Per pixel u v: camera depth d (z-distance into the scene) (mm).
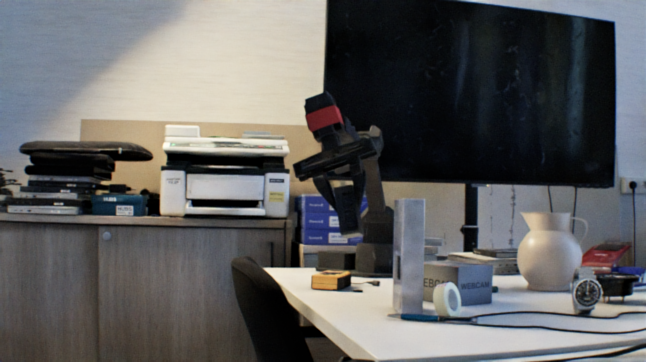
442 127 2403
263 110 2702
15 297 2031
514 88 2448
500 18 2430
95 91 2585
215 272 2133
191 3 2668
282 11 2734
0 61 2516
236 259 1330
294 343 1094
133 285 2084
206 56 2670
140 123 2600
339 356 2108
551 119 2480
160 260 2103
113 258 2076
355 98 2343
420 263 1053
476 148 2428
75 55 2575
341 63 2330
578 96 2498
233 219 2139
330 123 1220
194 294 2117
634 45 3037
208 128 2646
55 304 2055
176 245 2114
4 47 2521
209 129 2647
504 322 971
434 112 2395
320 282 1384
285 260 2152
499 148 2445
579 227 2896
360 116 2348
